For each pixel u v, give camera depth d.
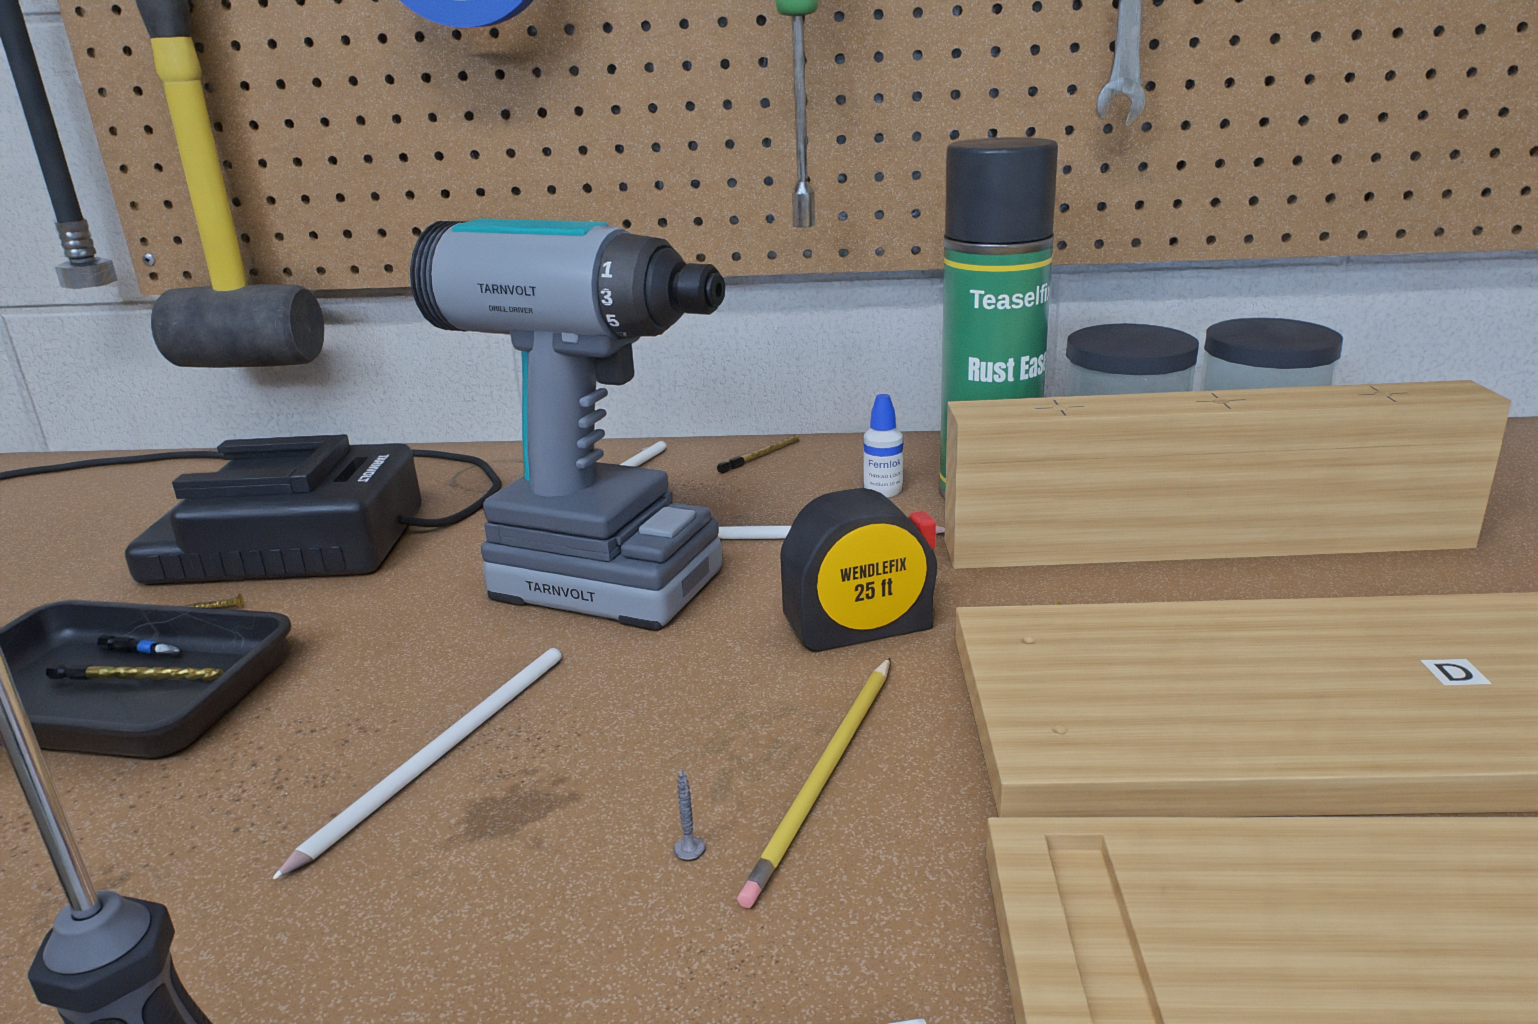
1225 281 0.786
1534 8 0.683
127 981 0.257
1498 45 0.692
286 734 0.507
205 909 0.406
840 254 0.793
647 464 0.801
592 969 0.372
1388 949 0.341
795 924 0.386
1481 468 0.604
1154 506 0.613
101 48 0.736
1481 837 0.384
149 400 0.868
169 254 0.793
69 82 0.771
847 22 0.706
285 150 0.758
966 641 0.519
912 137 0.757
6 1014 0.365
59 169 0.751
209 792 0.470
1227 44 0.700
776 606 0.597
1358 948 0.342
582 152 0.772
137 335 0.846
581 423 0.577
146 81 0.744
